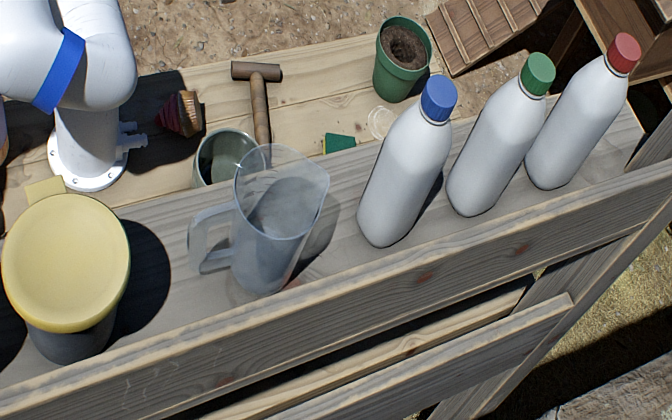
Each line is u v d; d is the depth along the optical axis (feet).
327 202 2.881
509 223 2.633
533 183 3.236
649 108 9.265
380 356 4.007
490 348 3.714
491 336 3.635
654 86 10.163
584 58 10.007
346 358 3.944
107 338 2.345
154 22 8.158
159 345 2.077
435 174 2.606
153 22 8.154
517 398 7.451
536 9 8.933
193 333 2.121
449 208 3.042
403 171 2.509
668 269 8.805
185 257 2.607
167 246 2.605
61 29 3.132
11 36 2.793
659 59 7.185
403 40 4.708
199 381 2.321
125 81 3.174
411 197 2.619
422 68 4.557
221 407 3.638
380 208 2.687
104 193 3.947
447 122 2.475
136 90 4.284
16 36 2.798
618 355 8.050
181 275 2.574
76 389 1.970
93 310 2.077
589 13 7.488
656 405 4.009
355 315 2.523
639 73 7.213
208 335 2.131
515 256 2.848
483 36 9.032
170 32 8.161
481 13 9.147
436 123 2.417
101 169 3.914
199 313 2.533
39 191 2.204
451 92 2.399
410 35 4.722
